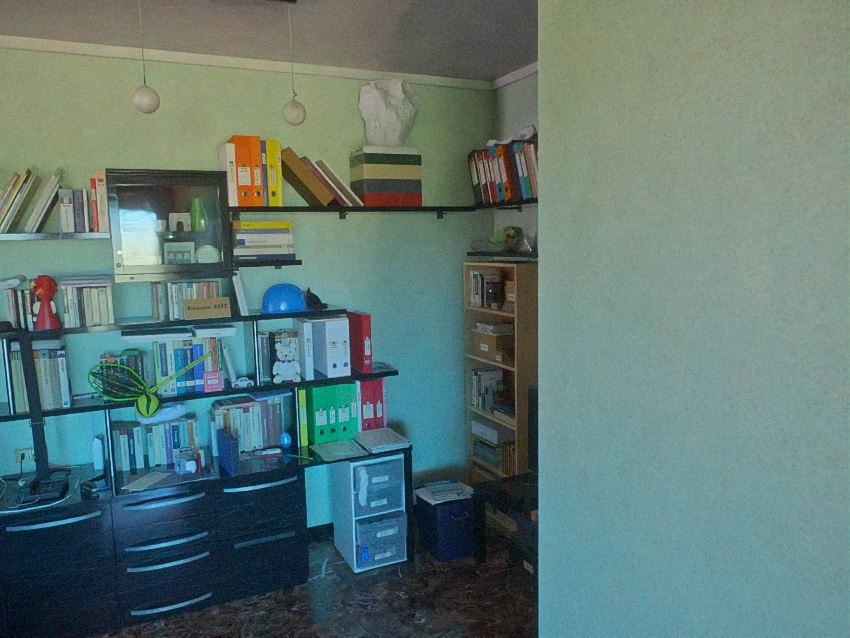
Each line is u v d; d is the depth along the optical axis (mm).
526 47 3457
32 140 3166
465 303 4155
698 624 1170
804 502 967
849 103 866
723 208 1057
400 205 3725
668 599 1233
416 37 3242
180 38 3173
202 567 3169
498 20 3016
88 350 3367
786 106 946
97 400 3213
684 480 1175
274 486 3281
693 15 1081
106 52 3237
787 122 947
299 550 3375
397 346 4117
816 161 912
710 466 1120
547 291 1507
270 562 3314
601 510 1391
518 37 3280
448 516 3623
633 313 1260
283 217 3725
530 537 3571
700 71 1077
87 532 2931
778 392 992
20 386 3008
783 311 975
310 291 3838
